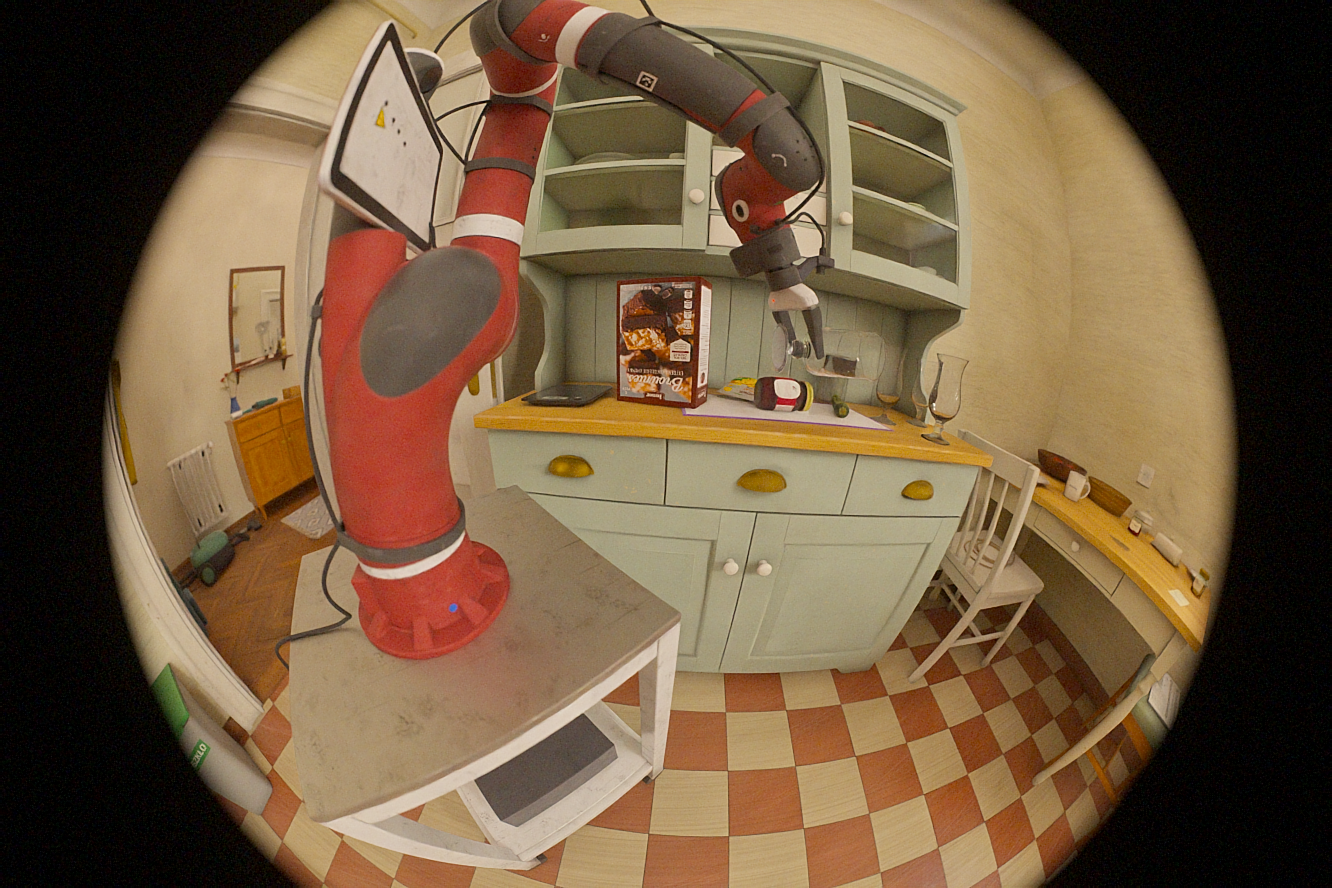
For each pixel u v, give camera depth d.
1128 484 0.424
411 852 0.092
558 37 0.128
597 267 0.803
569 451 0.637
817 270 0.446
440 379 0.206
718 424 0.597
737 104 0.194
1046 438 0.949
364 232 0.143
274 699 0.346
